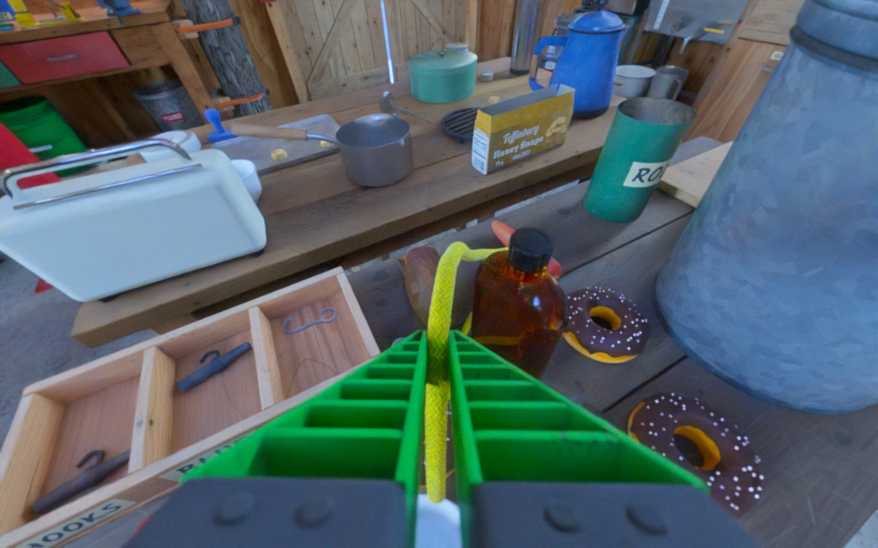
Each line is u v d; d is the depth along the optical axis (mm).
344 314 440
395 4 2505
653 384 359
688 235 363
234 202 420
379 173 586
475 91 944
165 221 399
